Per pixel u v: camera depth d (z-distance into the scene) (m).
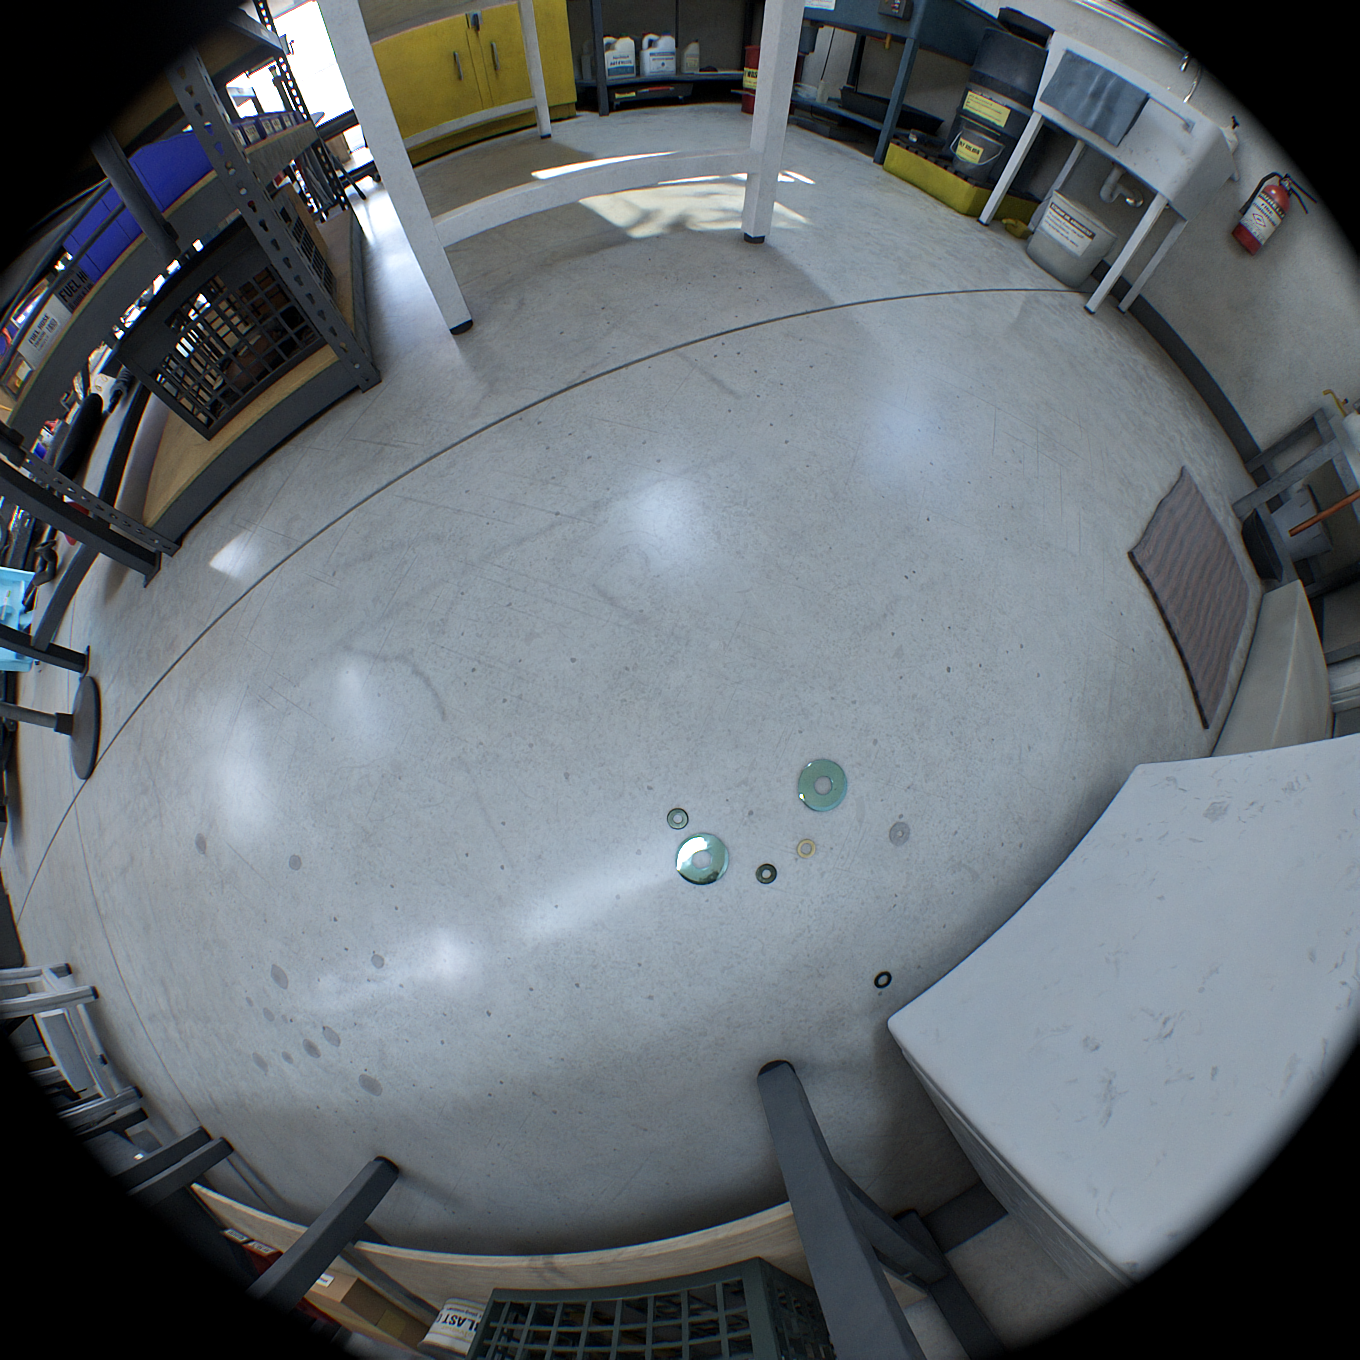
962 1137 0.227
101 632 0.469
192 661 0.463
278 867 0.398
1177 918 0.178
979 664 0.481
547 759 0.449
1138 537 0.546
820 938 0.404
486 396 0.573
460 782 0.440
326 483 0.539
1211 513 0.577
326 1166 0.241
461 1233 0.232
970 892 0.412
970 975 0.323
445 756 0.446
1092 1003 0.184
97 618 0.478
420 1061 0.344
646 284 0.649
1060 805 0.435
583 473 0.535
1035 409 0.605
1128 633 0.497
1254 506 0.527
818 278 0.670
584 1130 0.330
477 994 0.378
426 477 0.536
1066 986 0.222
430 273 0.479
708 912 0.412
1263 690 0.388
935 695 0.471
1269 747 0.304
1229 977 0.090
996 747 0.455
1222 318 0.479
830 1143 0.322
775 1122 0.265
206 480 0.476
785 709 0.466
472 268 0.685
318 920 0.385
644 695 0.467
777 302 0.640
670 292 0.641
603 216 0.740
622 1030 0.374
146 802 0.394
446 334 0.620
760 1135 0.331
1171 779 0.319
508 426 0.557
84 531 0.300
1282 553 0.472
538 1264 0.132
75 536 0.284
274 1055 0.308
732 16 0.786
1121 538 0.542
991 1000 0.272
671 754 0.453
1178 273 0.537
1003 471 0.559
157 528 0.445
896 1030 0.314
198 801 0.408
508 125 1.050
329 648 0.474
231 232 0.297
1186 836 0.237
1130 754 0.450
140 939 0.313
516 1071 0.351
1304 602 0.380
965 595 0.503
